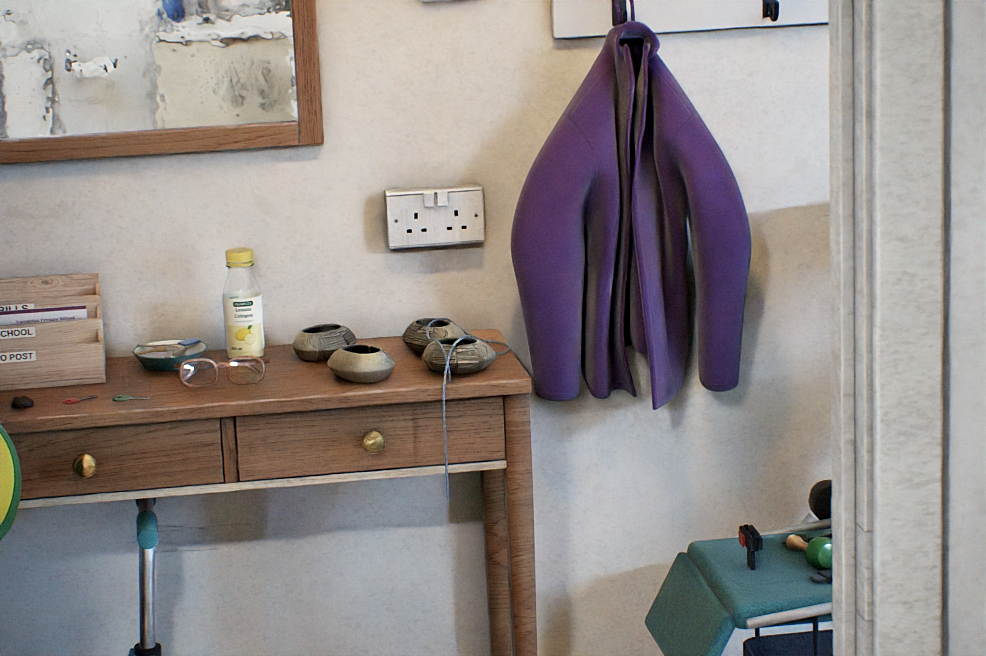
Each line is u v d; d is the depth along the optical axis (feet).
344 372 11.328
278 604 12.510
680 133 11.761
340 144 12.012
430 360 11.432
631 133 11.985
